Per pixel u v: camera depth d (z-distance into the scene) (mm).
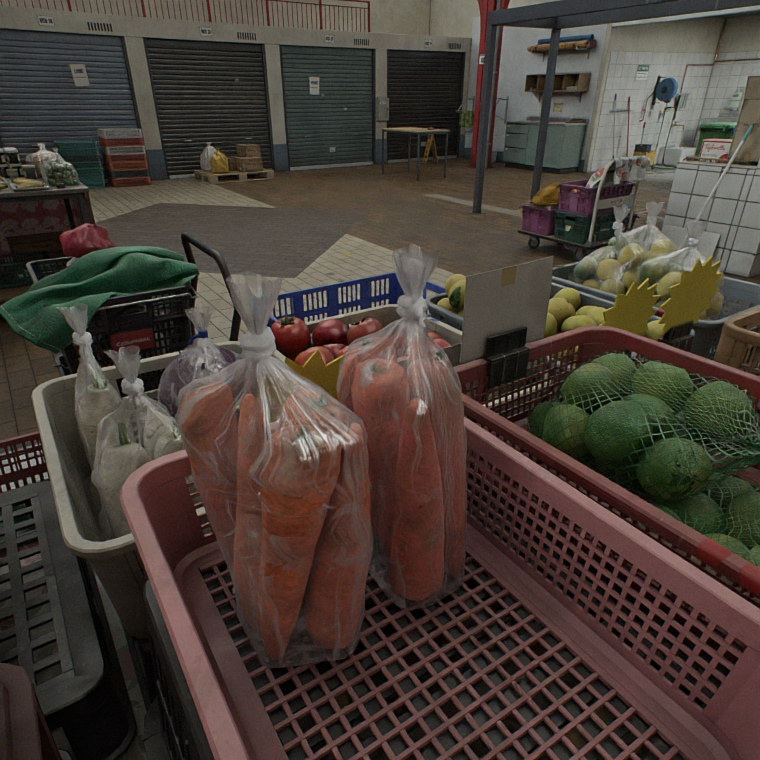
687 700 338
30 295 1547
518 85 11851
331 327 902
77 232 1736
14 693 402
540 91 11092
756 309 930
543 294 595
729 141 5071
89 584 729
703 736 330
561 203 5281
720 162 5170
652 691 353
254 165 10156
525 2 16649
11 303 1526
